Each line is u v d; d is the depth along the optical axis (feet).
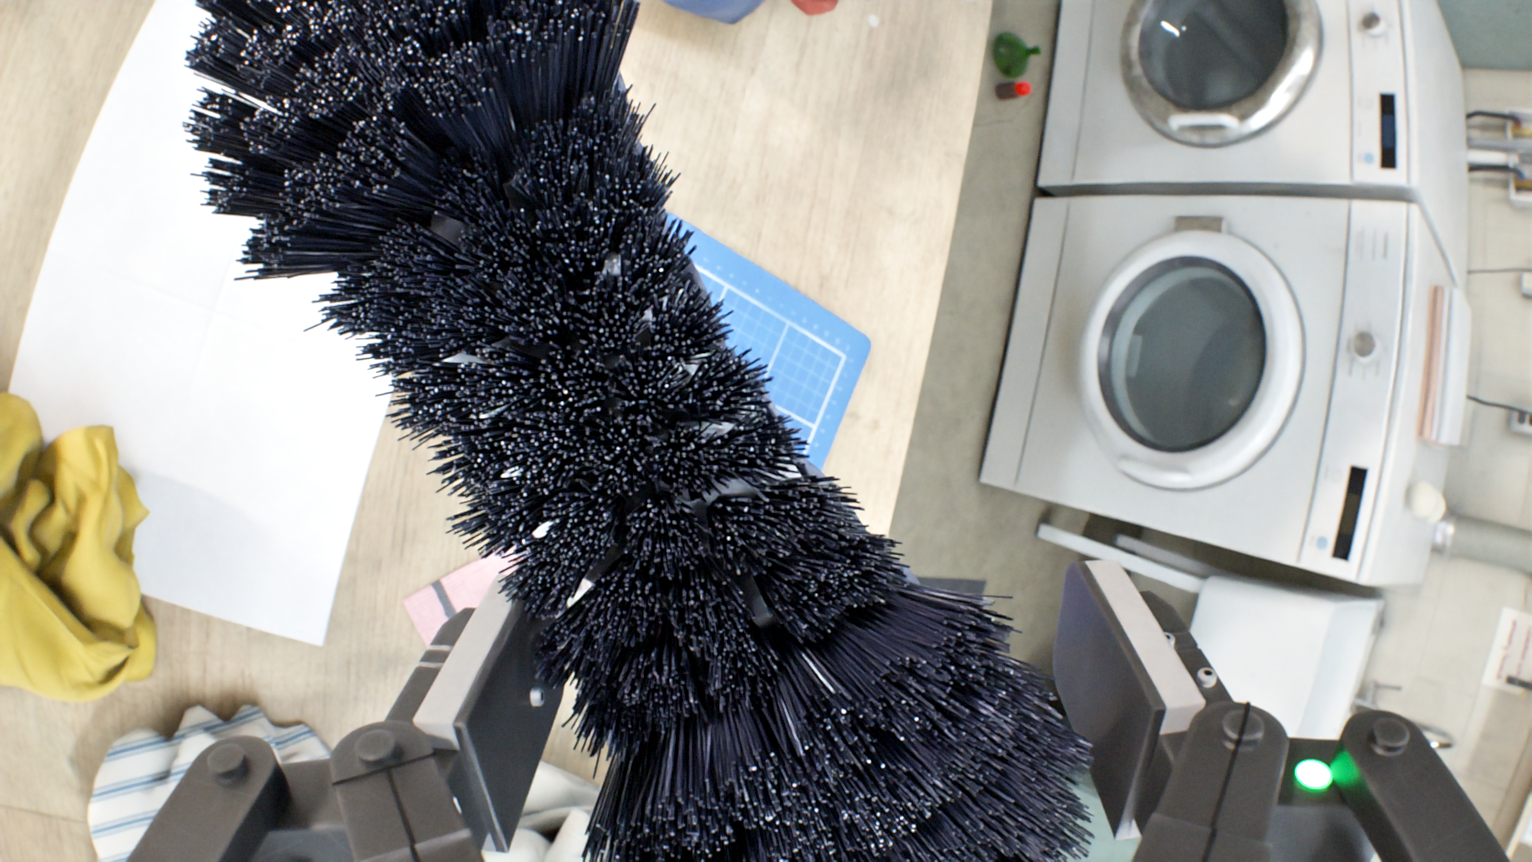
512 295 0.358
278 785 0.244
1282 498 4.348
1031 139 6.270
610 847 0.324
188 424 1.114
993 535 6.666
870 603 0.379
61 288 0.943
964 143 1.949
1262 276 4.481
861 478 1.918
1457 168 4.676
